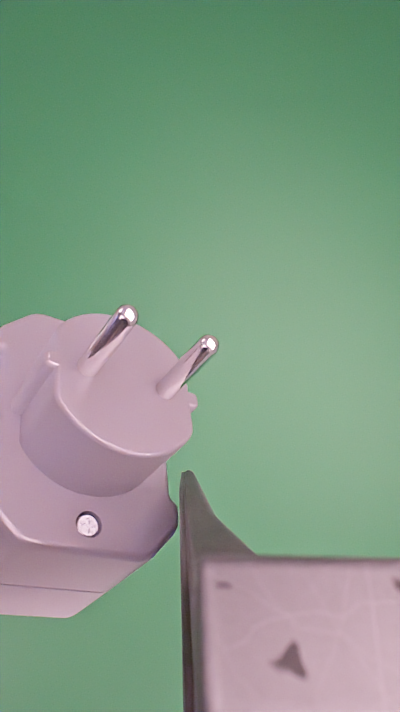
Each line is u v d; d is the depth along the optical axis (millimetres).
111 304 508
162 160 521
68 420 111
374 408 513
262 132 528
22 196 511
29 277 506
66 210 513
